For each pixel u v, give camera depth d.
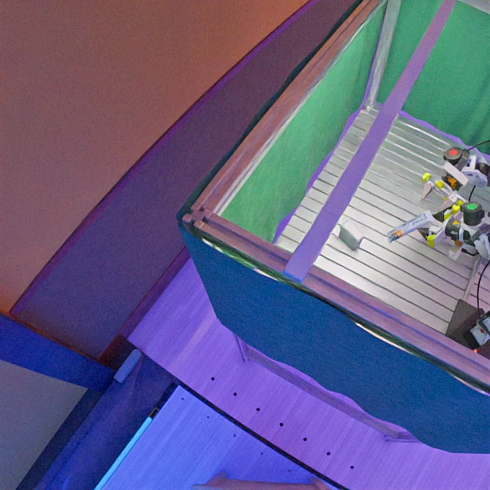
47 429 1.737
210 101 1.603
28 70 0.816
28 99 0.864
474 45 1.239
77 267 1.398
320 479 1.718
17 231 1.053
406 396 0.798
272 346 1.100
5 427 1.401
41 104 0.909
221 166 0.777
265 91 1.983
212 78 1.522
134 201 1.514
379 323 0.613
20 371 1.355
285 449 1.790
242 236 0.689
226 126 1.834
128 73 1.122
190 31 1.249
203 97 1.531
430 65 1.437
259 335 1.061
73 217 1.249
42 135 0.966
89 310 1.609
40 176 1.035
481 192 1.523
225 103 1.714
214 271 0.794
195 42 1.306
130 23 1.010
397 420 1.069
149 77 1.213
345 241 1.433
